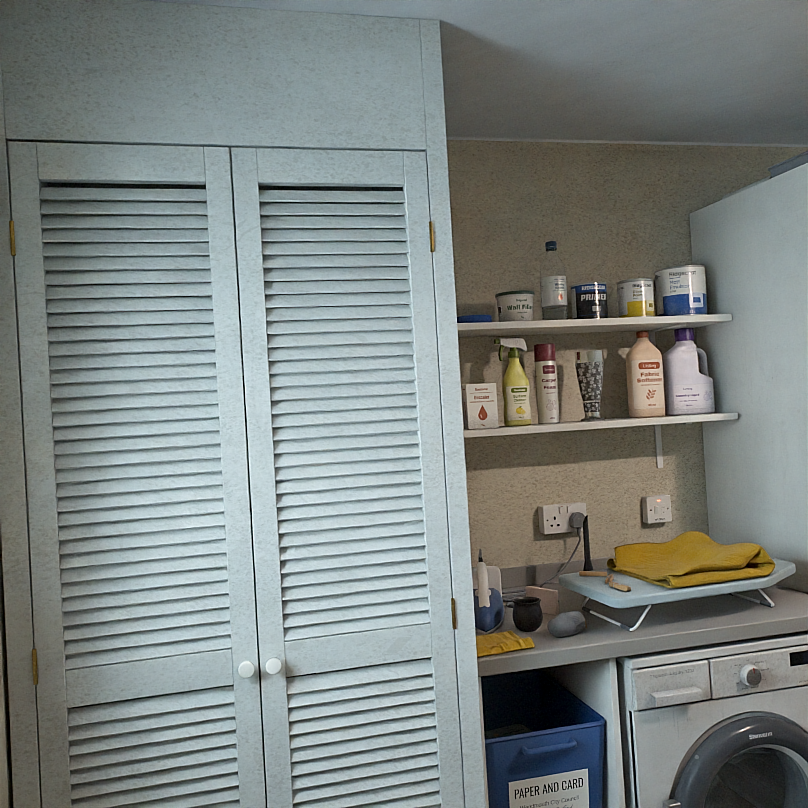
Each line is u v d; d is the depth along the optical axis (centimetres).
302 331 162.5
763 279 230.6
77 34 153.3
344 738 162.7
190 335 157.2
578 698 205.3
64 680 150.2
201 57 158.7
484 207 247.5
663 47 191.3
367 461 166.8
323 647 162.0
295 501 161.8
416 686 166.7
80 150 153.2
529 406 234.6
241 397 159.1
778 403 227.3
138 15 156.0
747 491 242.6
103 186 220.9
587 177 256.1
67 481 151.2
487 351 246.6
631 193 259.7
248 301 159.9
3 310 149.0
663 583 197.3
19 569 148.6
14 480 148.7
